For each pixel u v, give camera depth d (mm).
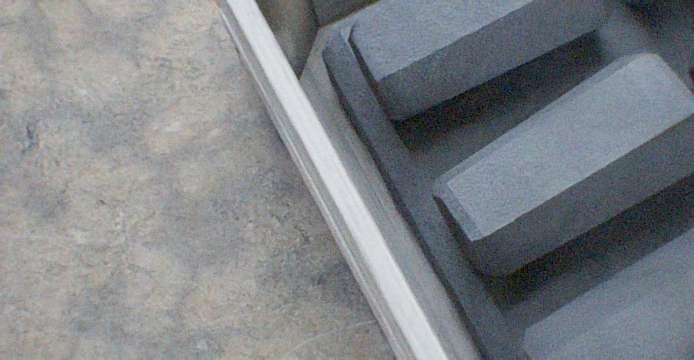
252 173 579
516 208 456
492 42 489
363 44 489
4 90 609
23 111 604
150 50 609
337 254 560
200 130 590
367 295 513
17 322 565
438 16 487
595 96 467
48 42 616
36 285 570
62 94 605
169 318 557
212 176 581
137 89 602
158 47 609
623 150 456
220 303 557
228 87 597
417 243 549
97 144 593
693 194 496
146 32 613
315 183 472
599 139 459
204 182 580
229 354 548
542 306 486
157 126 593
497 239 457
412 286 542
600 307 447
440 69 489
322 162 423
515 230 458
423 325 399
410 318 400
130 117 596
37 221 582
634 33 525
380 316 499
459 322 534
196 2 616
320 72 585
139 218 577
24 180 590
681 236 463
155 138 591
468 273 497
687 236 461
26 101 606
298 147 462
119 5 620
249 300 556
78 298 566
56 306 565
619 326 436
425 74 489
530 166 461
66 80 608
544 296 488
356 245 413
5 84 610
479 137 515
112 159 589
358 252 417
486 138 515
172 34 611
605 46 524
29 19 622
